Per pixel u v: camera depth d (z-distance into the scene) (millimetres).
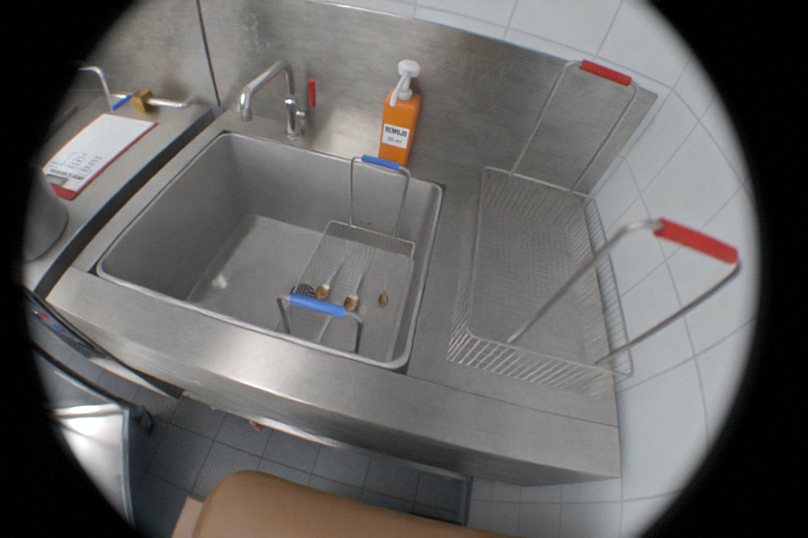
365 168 816
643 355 551
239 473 399
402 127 731
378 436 545
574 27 583
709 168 480
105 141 747
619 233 263
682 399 434
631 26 543
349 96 789
